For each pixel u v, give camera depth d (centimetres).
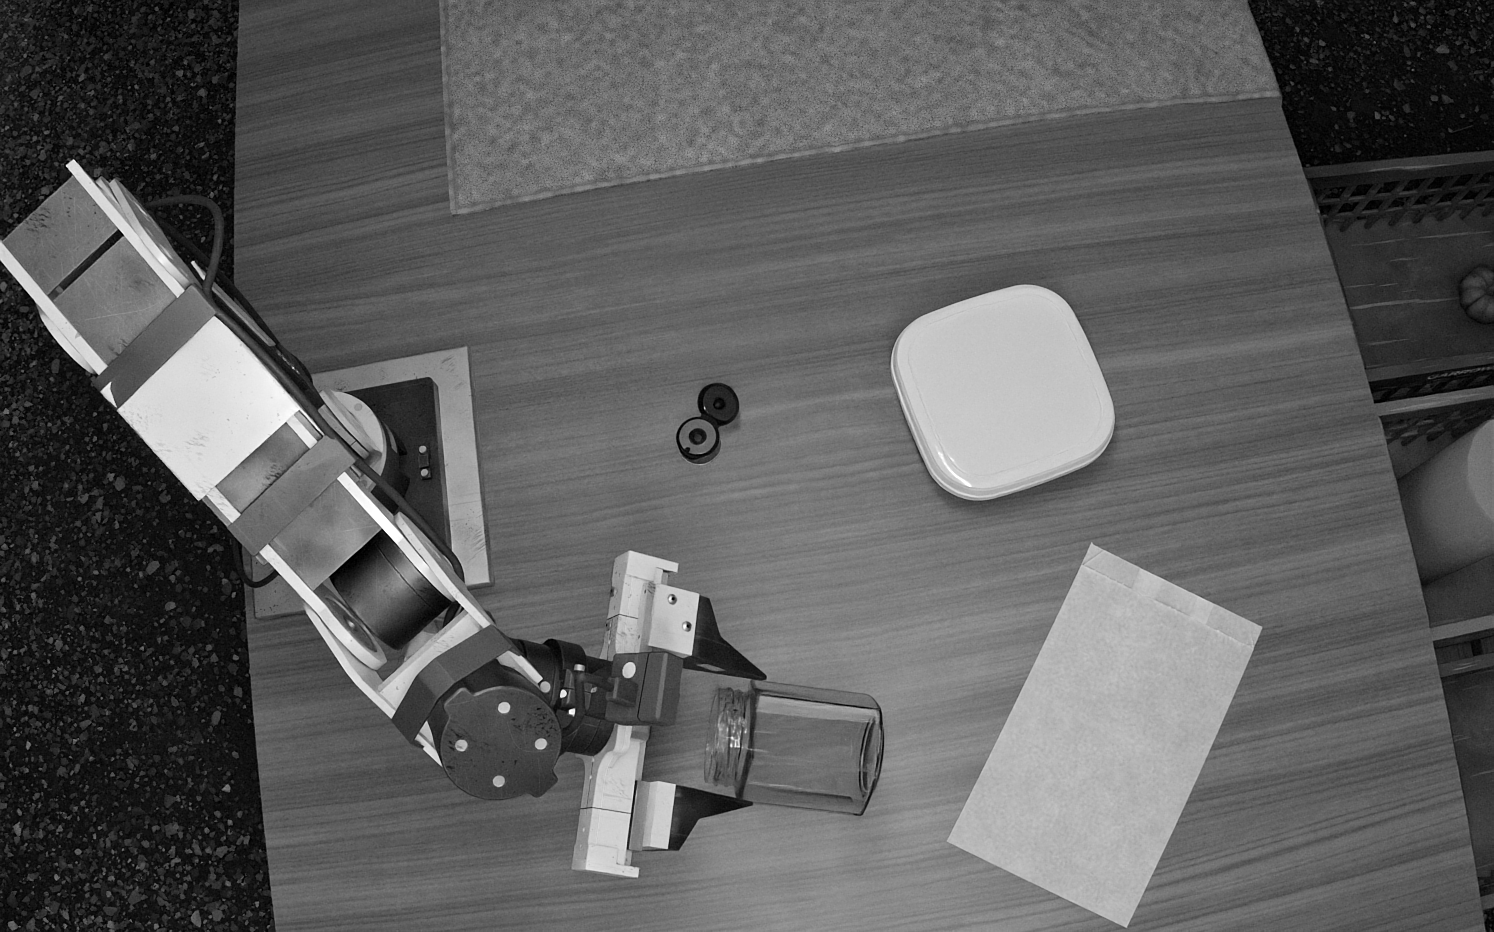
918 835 94.0
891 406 102.3
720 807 75.6
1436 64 202.6
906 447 101.4
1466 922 88.9
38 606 194.1
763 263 106.0
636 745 74.2
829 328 104.2
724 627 98.9
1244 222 104.3
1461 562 117.0
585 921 94.0
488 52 112.6
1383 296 138.7
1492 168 127.3
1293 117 201.4
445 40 113.3
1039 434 93.8
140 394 60.9
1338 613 95.8
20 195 214.0
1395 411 119.5
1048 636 96.9
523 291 106.8
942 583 98.6
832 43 110.5
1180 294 103.1
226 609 192.3
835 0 111.6
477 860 95.6
